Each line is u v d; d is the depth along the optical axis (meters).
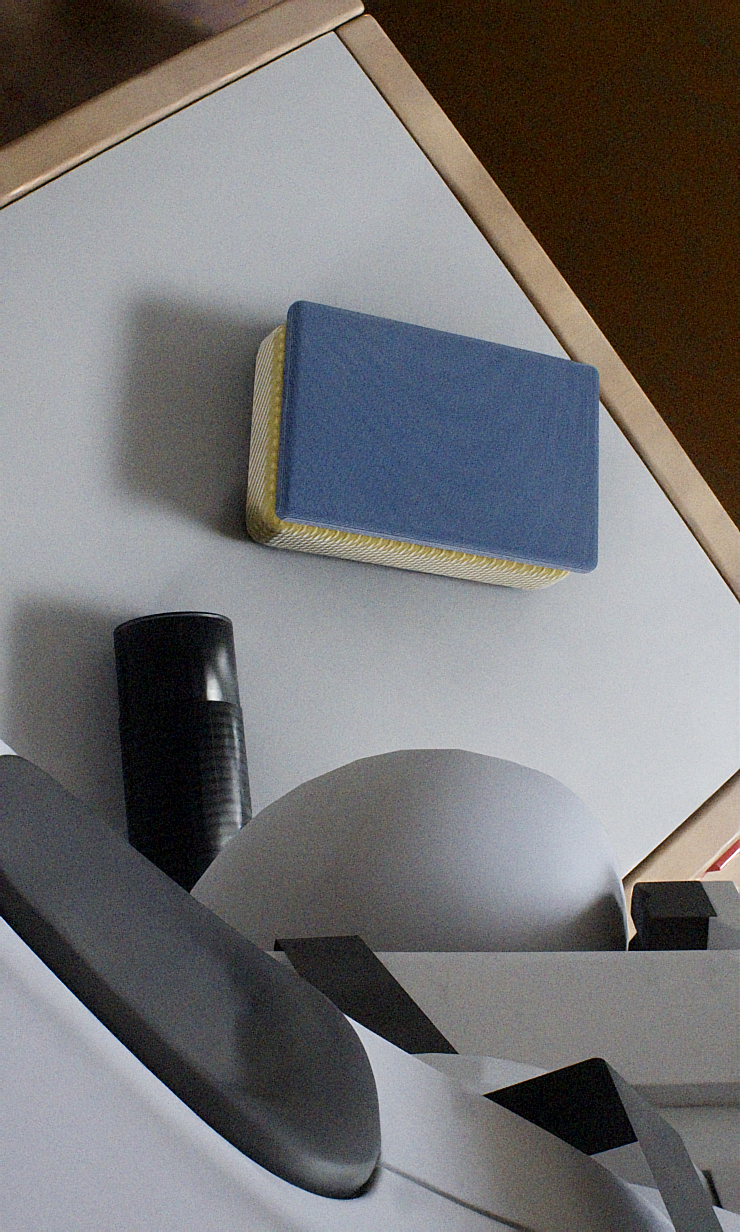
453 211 0.576
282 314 0.544
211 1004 0.109
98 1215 0.093
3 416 0.503
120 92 0.537
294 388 0.502
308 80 0.565
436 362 0.521
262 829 0.273
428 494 0.511
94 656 0.500
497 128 0.931
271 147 0.555
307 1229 0.092
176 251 0.535
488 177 0.584
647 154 0.862
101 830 0.113
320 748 0.520
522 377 0.531
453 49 0.923
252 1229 0.092
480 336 0.570
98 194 0.528
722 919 0.259
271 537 0.514
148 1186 0.092
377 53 0.577
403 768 0.276
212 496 0.523
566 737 0.553
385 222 0.565
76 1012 0.094
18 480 0.501
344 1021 0.115
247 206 0.547
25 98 0.593
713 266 0.870
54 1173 0.093
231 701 0.482
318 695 0.524
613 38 0.836
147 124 0.540
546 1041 0.202
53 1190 0.093
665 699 0.569
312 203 0.556
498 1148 0.114
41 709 0.491
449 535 0.511
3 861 0.099
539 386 0.533
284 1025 0.111
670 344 0.923
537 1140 0.118
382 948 0.253
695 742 0.571
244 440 0.531
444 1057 0.168
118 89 0.538
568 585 0.564
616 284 0.929
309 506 0.496
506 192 0.954
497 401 0.526
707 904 0.265
